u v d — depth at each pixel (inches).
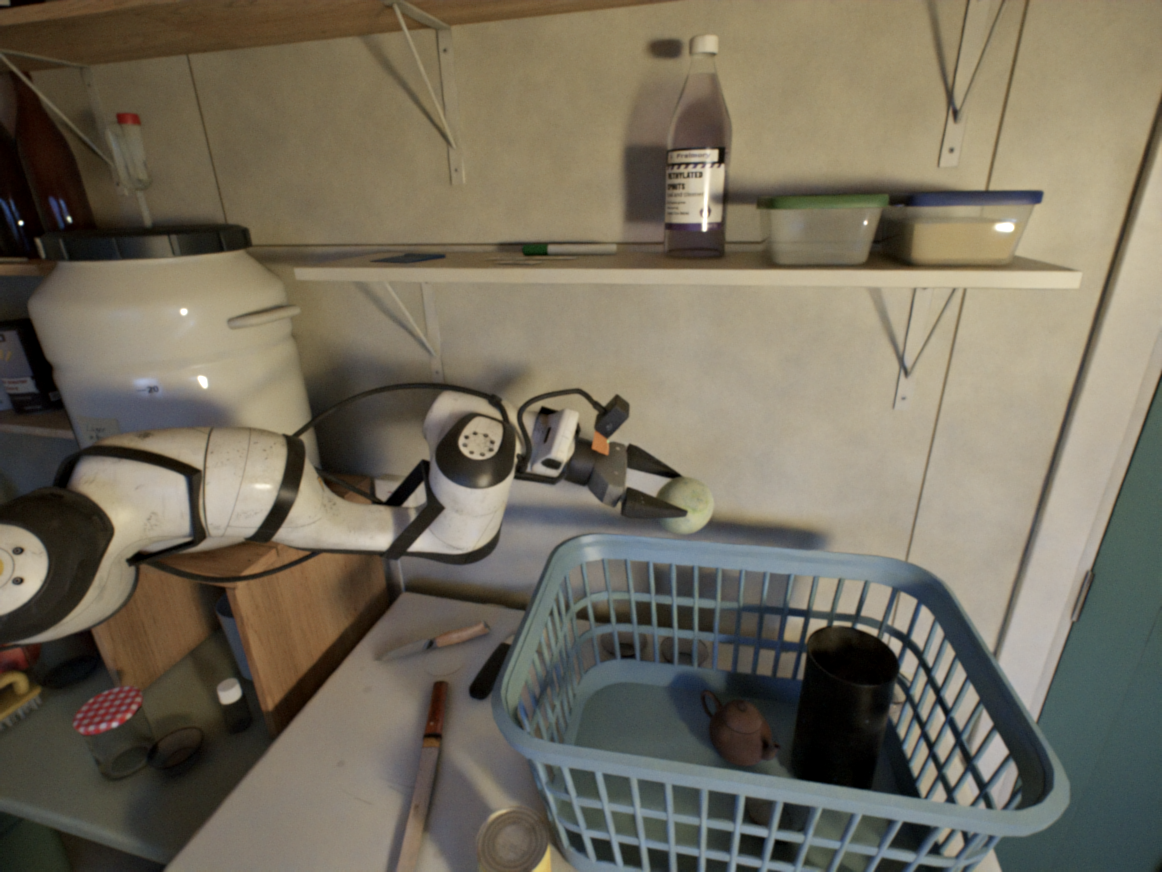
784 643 34.06
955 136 29.09
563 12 31.43
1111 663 36.90
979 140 29.03
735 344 35.73
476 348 40.38
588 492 42.26
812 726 28.29
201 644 46.85
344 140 37.43
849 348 34.12
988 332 31.98
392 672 38.25
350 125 36.98
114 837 32.81
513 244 37.05
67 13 29.86
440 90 34.79
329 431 46.40
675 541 34.02
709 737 32.85
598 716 34.36
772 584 41.11
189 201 42.05
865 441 35.83
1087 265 29.74
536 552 45.45
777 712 34.30
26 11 30.41
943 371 33.27
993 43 27.56
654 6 30.50
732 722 30.63
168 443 21.38
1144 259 28.55
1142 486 32.78
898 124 29.64
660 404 38.40
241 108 38.45
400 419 44.21
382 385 43.51
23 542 17.31
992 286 23.73
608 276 27.60
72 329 30.08
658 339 36.86
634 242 35.09
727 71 30.71
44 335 31.01
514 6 30.22
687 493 29.13
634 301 36.38
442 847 27.84
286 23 32.02
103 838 33.11
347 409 45.15
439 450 25.78
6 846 53.08
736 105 31.16
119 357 30.63
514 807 25.50
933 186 30.21
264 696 36.96
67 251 30.07
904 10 27.96
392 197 37.99
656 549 34.26
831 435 36.24
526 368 39.95
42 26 31.37
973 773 24.13
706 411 37.76
